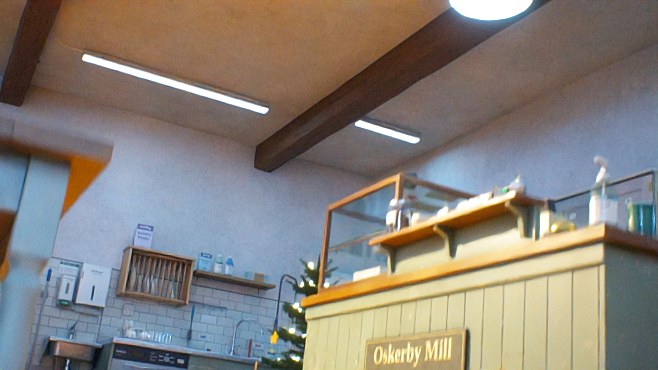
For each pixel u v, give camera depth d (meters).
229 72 6.090
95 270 6.462
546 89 5.802
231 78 6.190
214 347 6.902
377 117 6.618
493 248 2.449
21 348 1.366
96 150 1.443
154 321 6.712
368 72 5.726
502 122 6.308
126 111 7.055
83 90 6.724
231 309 7.059
